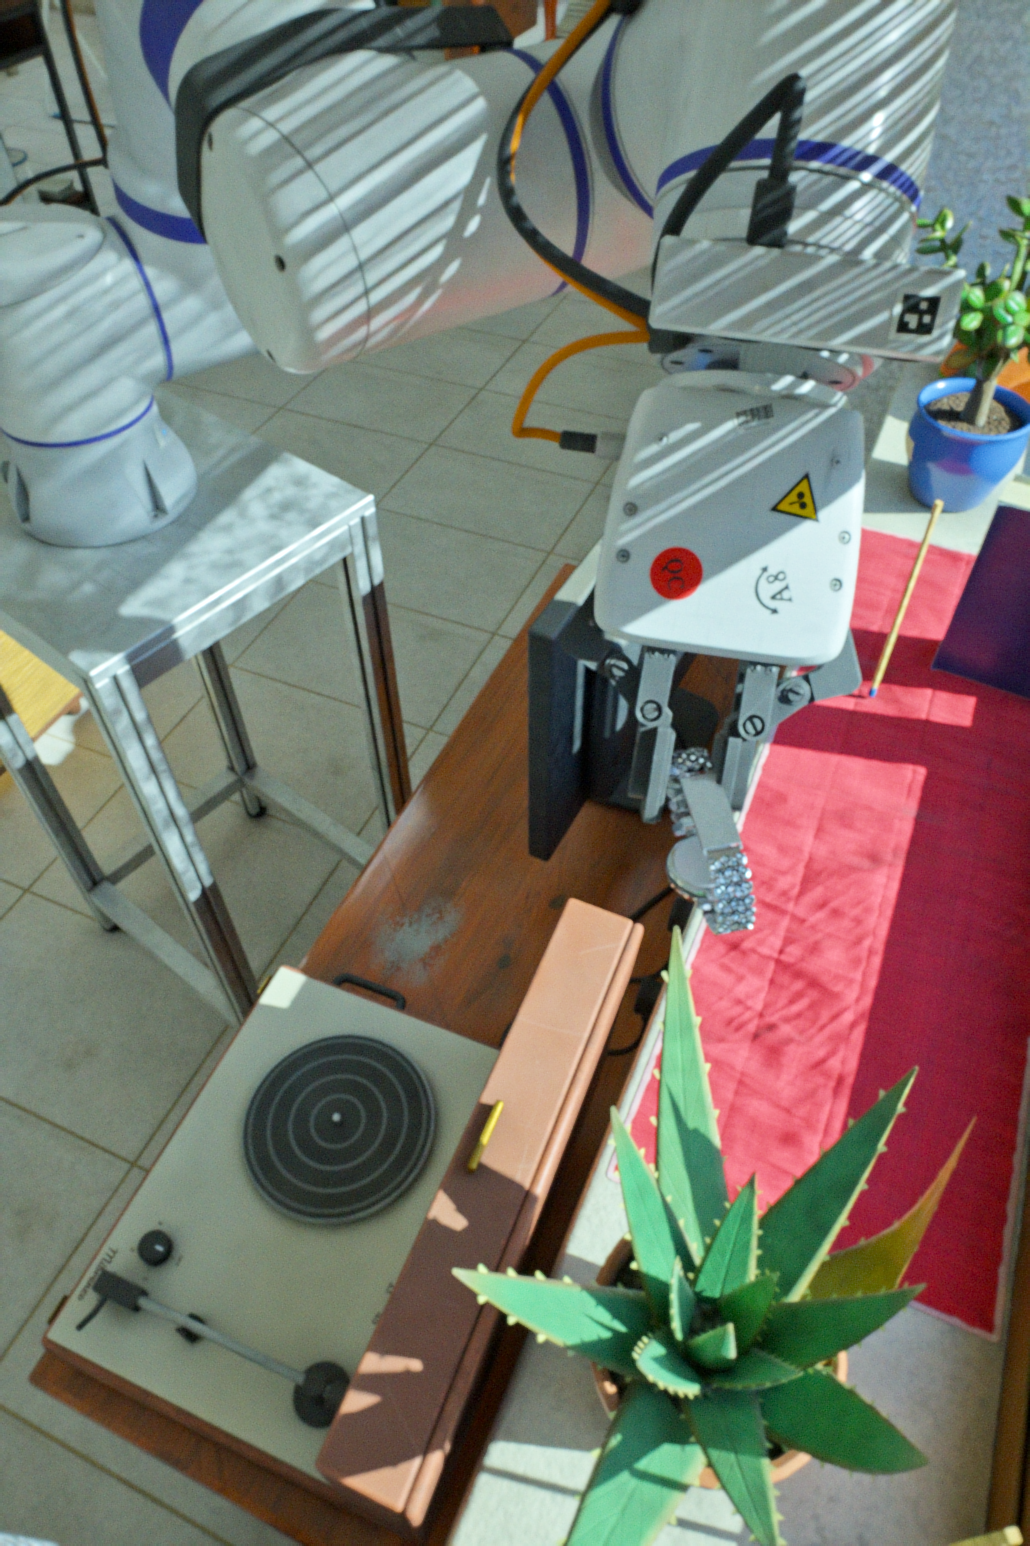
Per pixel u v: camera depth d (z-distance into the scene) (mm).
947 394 1082
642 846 1188
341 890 1890
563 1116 621
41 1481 1299
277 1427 745
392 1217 842
